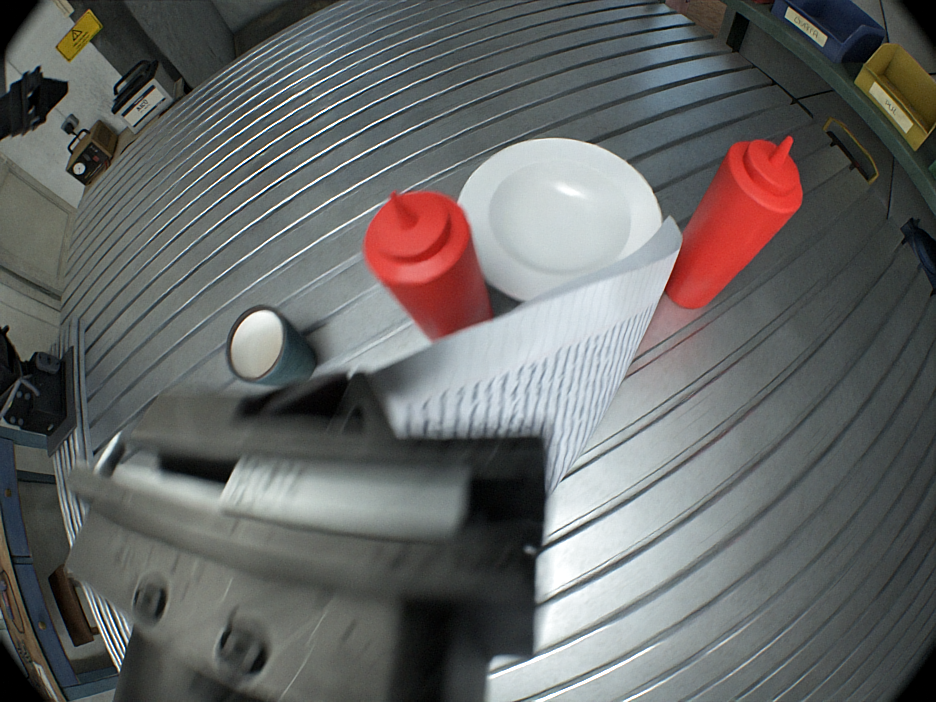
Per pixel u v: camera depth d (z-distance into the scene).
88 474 0.053
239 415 0.065
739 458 0.273
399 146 0.412
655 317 0.317
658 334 0.313
